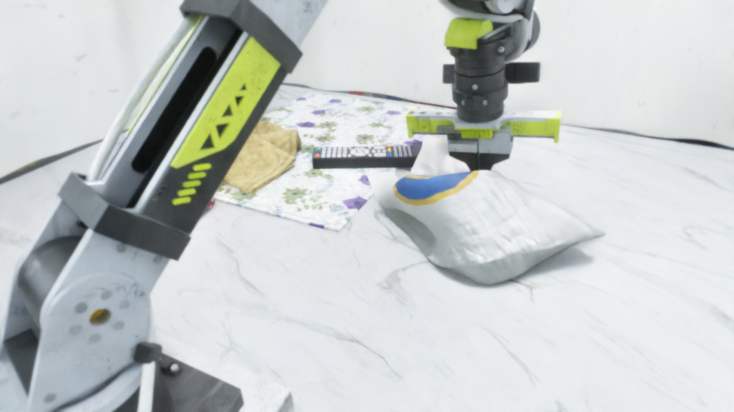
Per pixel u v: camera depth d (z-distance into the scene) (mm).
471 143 581
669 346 446
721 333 459
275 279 538
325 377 420
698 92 836
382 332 467
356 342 456
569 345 449
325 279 537
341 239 606
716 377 414
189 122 279
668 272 542
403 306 498
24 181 754
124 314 282
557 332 464
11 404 279
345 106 1038
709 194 699
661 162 794
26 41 758
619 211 659
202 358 416
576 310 490
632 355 437
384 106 1036
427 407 393
